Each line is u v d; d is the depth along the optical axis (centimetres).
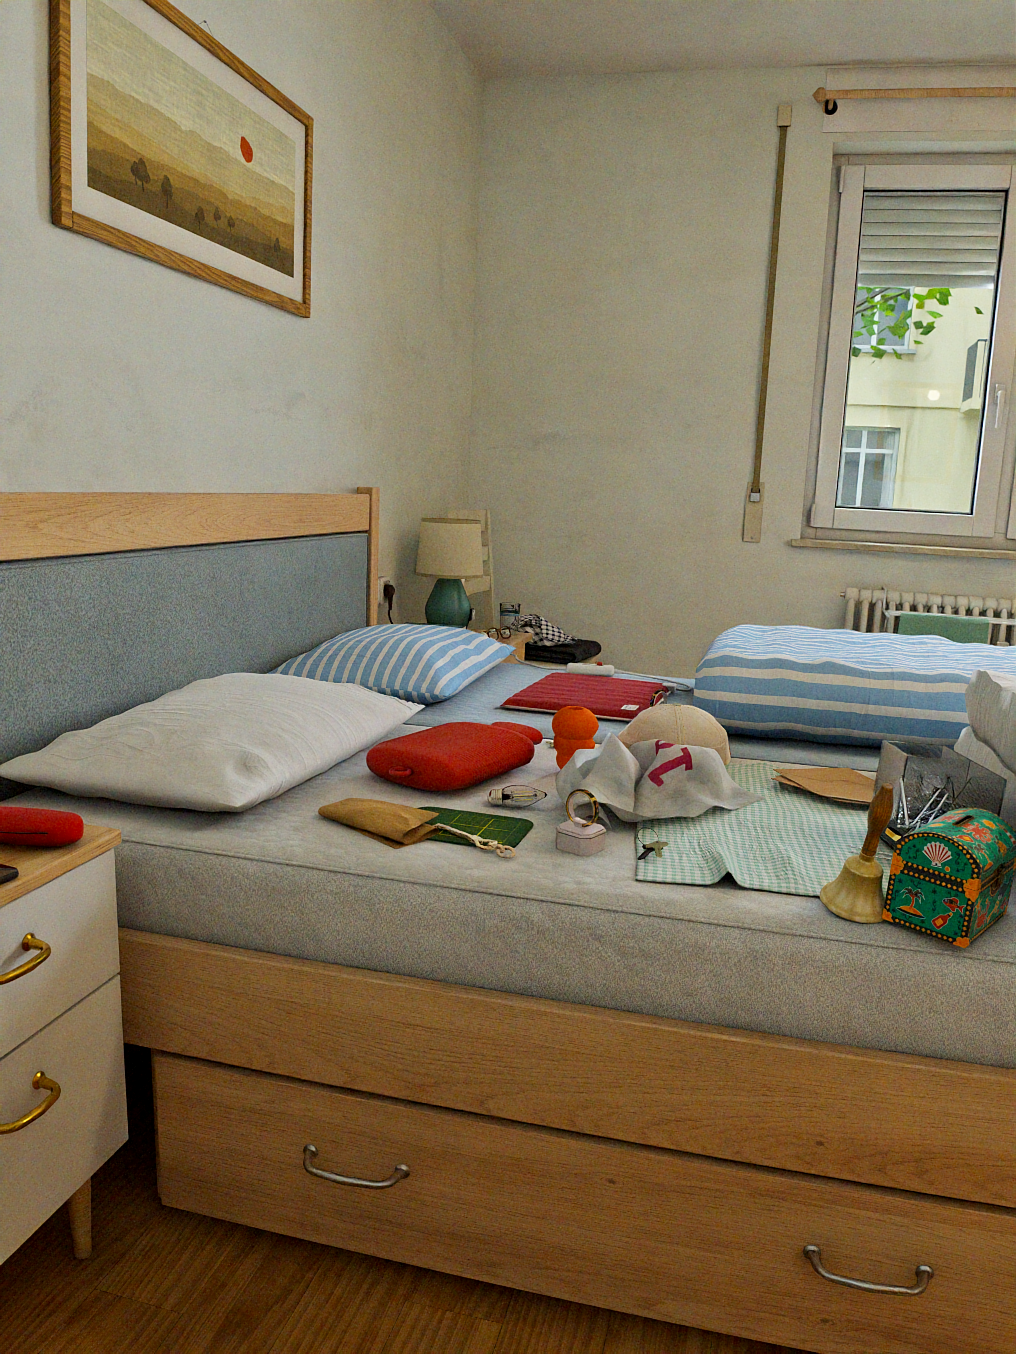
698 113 348.5
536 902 123.2
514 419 383.6
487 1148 126.1
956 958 112.1
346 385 274.6
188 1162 138.3
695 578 377.8
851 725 194.0
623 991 121.5
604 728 207.5
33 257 155.5
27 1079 112.8
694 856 135.3
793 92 339.9
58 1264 132.2
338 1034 128.9
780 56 331.2
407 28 291.0
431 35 310.0
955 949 112.7
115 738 149.0
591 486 381.1
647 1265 123.6
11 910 108.3
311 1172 128.4
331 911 129.3
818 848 140.4
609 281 366.1
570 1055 121.4
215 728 153.0
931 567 356.9
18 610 151.4
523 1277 128.4
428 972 127.5
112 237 170.2
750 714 197.7
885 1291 111.8
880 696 191.2
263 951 132.9
